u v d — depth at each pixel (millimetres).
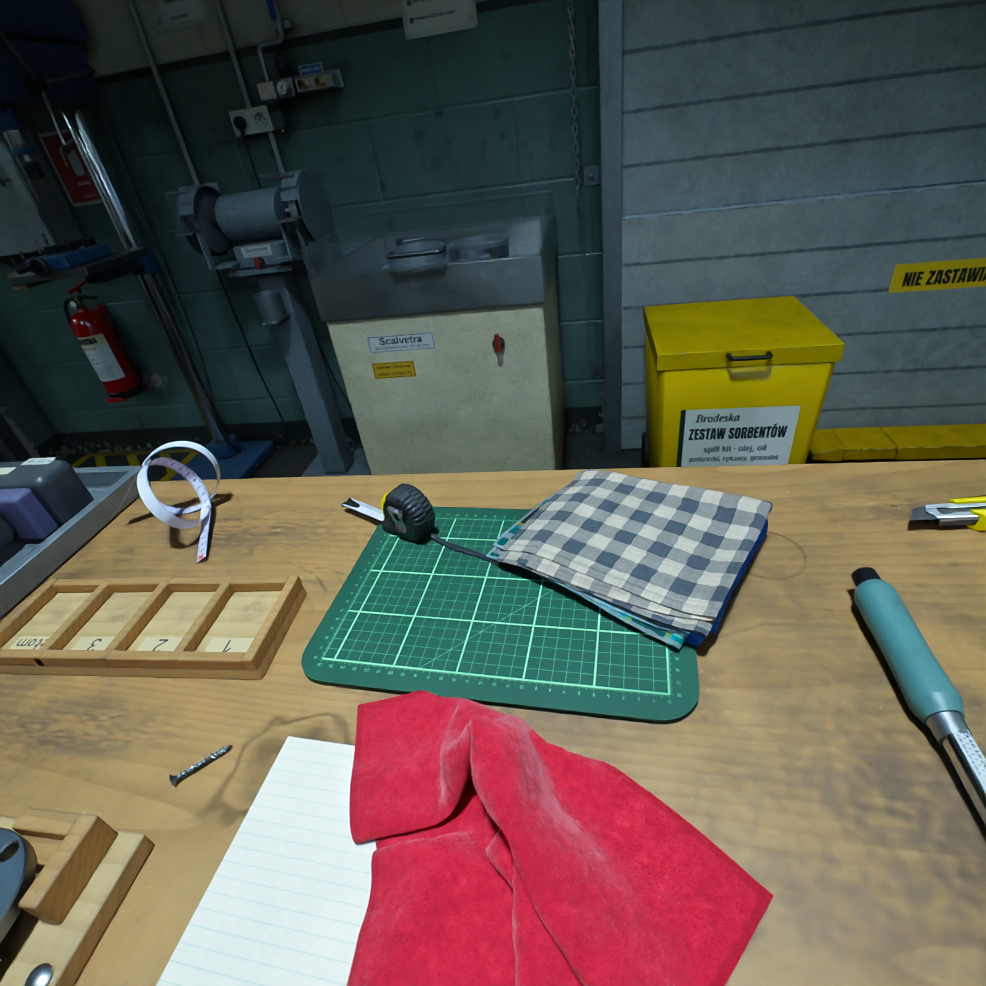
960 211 1607
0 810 359
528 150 1811
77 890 295
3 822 336
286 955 273
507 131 1788
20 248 2108
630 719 359
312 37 1712
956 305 1755
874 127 1563
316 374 2107
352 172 1924
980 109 1504
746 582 444
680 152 1668
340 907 287
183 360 2269
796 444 1566
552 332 1736
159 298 2130
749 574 450
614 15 1450
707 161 1671
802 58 1499
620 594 418
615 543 460
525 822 270
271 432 2636
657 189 1734
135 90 1866
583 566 444
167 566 558
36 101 1605
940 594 409
